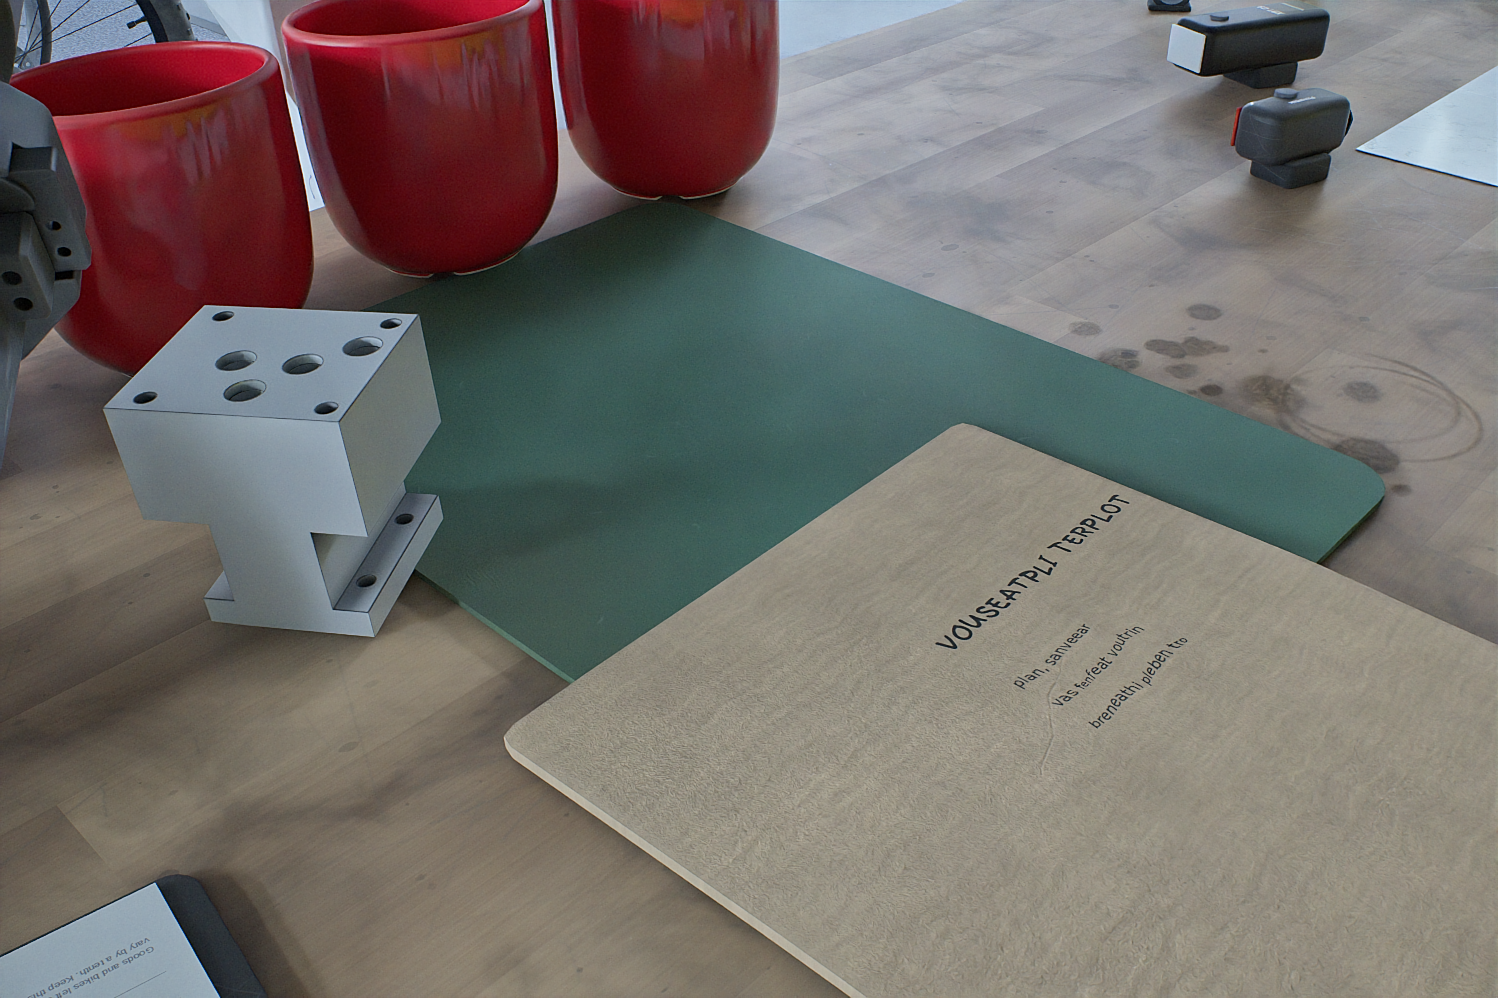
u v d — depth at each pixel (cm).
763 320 58.7
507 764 37.7
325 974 32.1
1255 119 70.0
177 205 49.4
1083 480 47.7
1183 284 62.2
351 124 56.9
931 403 52.9
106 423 52.7
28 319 23.9
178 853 35.1
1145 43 93.1
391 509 45.2
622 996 31.6
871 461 49.5
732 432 51.2
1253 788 36.0
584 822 35.9
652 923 33.3
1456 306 60.4
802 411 52.5
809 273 62.5
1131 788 35.9
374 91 55.9
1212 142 77.3
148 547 46.0
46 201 23.6
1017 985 31.1
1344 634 41.0
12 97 23.8
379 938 32.9
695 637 40.9
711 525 46.3
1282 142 69.8
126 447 39.2
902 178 72.9
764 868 33.7
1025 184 72.1
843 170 73.8
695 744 37.2
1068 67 88.7
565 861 34.9
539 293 60.9
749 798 35.6
